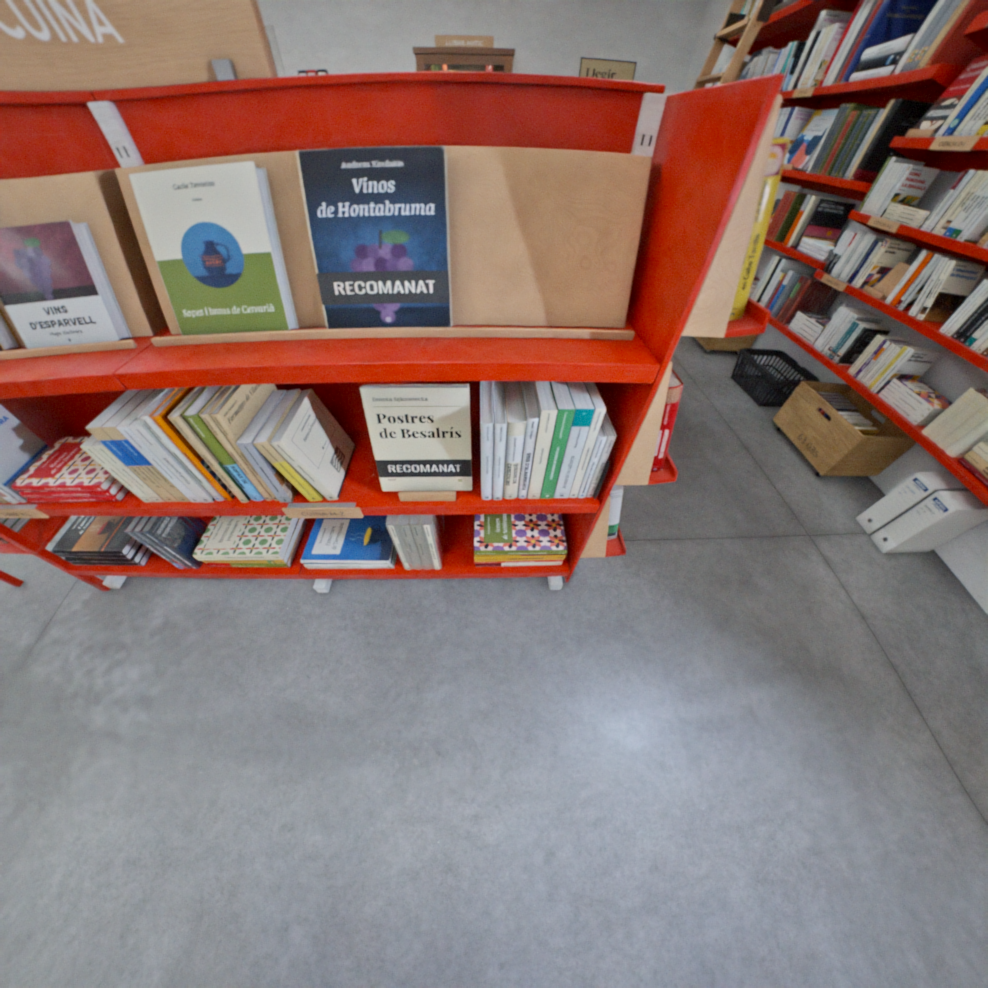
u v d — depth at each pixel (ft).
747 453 6.032
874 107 4.437
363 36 8.641
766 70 5.846
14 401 2.724
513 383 2.429
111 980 1.924
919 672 3.532
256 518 3.658
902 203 4.241
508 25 8.600
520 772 2.995
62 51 1.245
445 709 3.338
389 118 1.543
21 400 2.723
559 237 1.741
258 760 2.955
